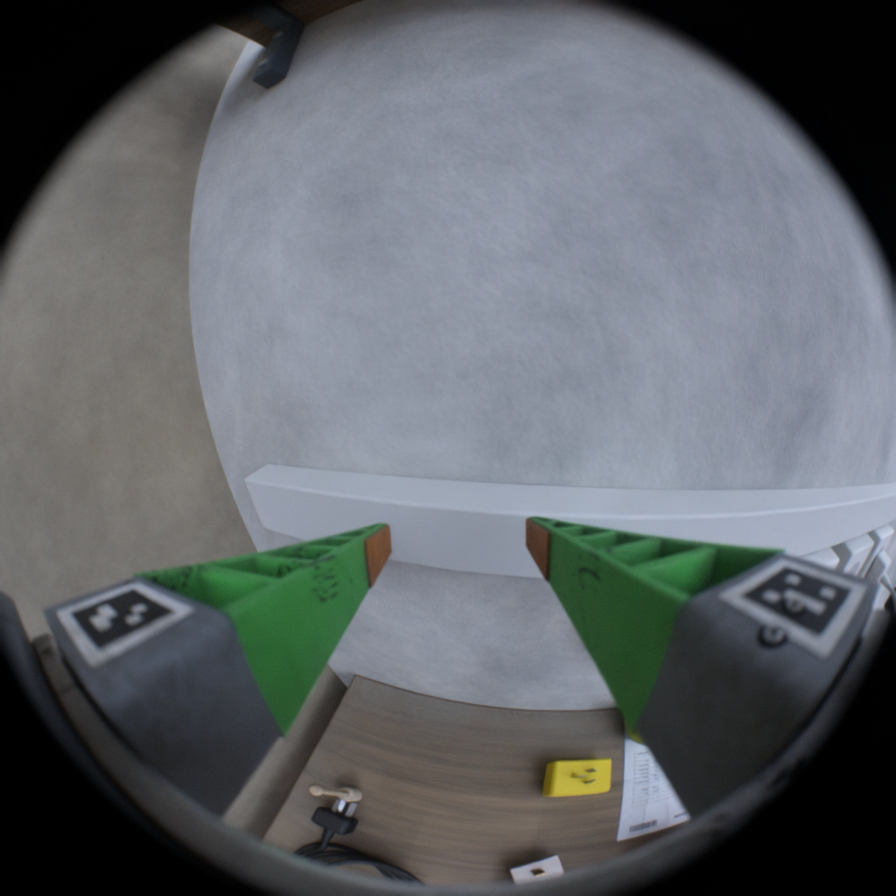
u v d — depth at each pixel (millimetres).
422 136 79
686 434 104
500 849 74
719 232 60
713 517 90
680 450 107
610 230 81
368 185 95
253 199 106
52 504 51
